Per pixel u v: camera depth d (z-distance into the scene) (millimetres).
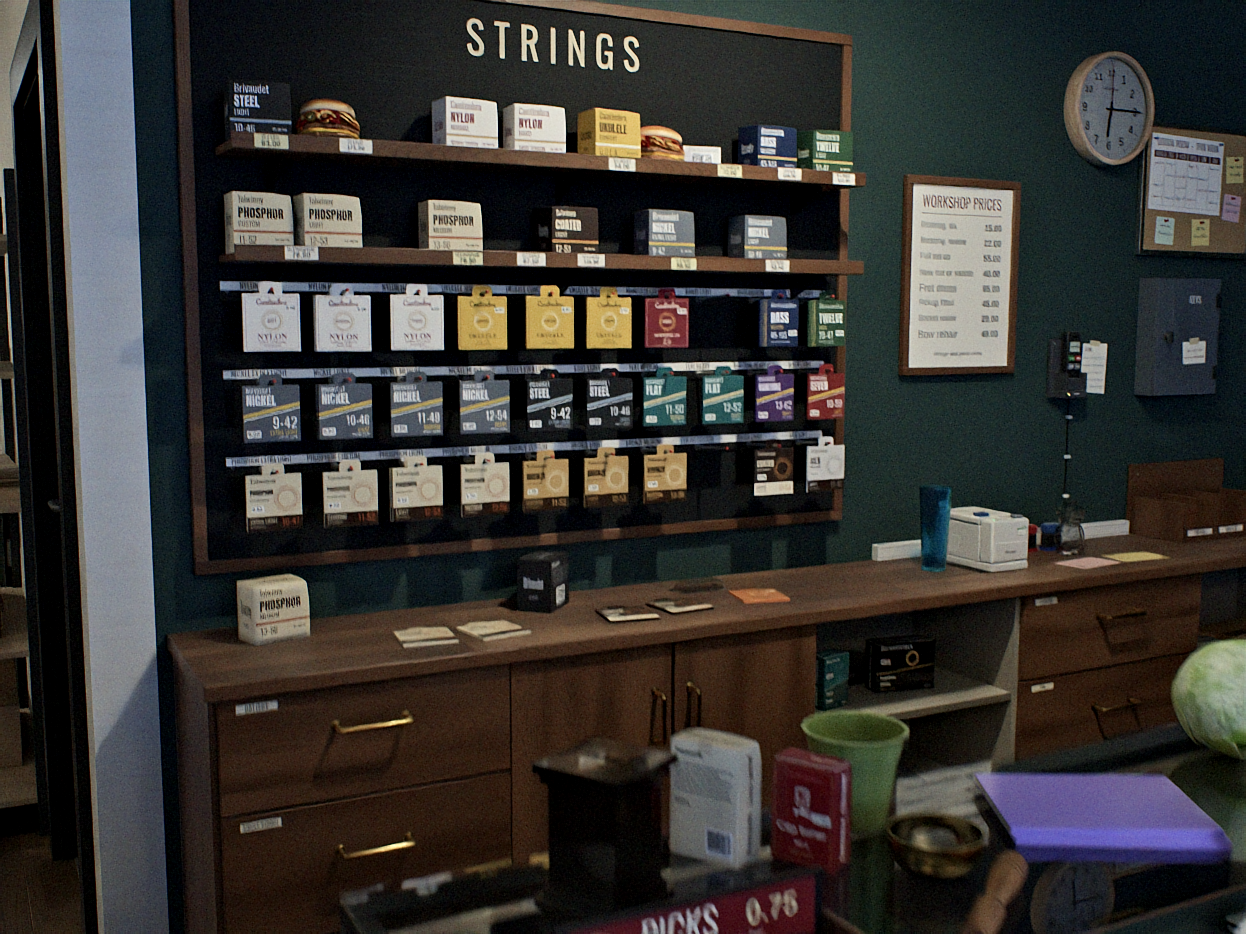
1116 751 1723
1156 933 1711
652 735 2601
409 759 2362
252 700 2215
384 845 2357
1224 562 3346
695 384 2998
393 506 2579
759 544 3156
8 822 3891
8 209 3577
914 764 3318
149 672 2516
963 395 3410
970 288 3368
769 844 1457
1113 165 3526
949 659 3274
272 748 2241
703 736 1367
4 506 3655
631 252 2885
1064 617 3111
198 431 2483
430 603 2773
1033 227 3462
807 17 3059
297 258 2389
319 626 2586
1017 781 1535
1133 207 3629
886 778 1414
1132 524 3722
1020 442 3523
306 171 2533
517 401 2795
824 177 2917
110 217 2396
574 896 1212
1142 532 3692
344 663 2310
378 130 2591
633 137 2726
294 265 2542
